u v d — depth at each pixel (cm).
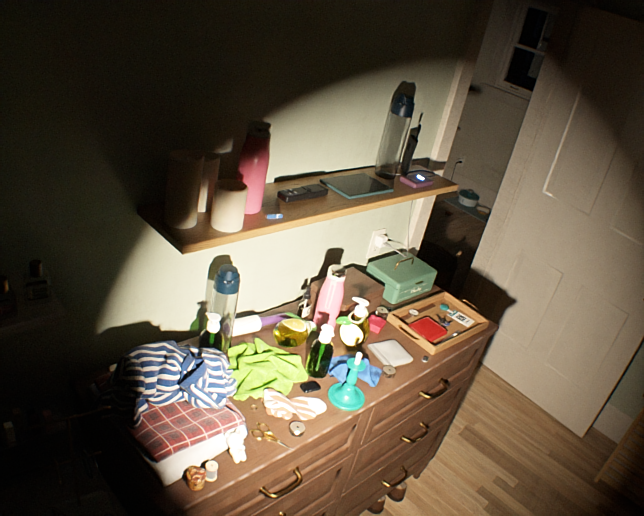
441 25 172.3
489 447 264.3
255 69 131.9
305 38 137.5
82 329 133.4
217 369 130.6
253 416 138.2
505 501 235.4
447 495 233.6
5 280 103.2
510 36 496.4
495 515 227.6
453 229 488.3
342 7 140.4
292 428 135.0
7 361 121.1
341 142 167.6
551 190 271.0
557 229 272.0
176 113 122.8
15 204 105.4
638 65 224.0
